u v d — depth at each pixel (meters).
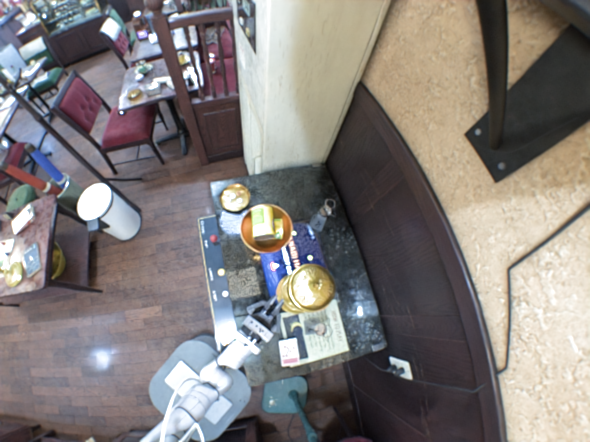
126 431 1.092
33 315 1.346
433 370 0.481
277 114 0.655
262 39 0.450
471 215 0.342
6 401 1.092
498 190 0.274
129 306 1.378
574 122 0.127
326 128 0.754
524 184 0.224
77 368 1.225
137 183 1.706
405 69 0.395
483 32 0.091
